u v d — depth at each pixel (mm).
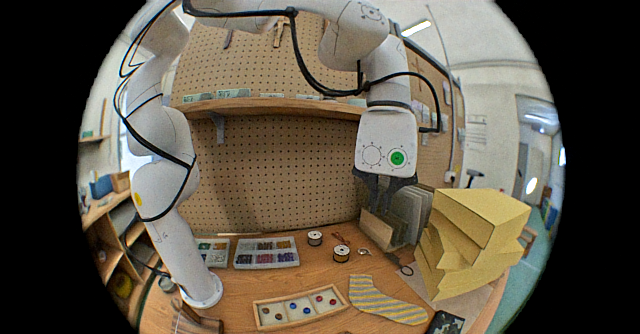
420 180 764
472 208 180
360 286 291
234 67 360
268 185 487
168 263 139
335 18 102
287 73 425
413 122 185
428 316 161
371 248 445
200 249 338
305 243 474
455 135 865
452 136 845
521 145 967
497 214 136
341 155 554
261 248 412
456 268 189
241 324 163
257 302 218
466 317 98
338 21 105
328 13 98
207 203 423
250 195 473
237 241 439
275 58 397
